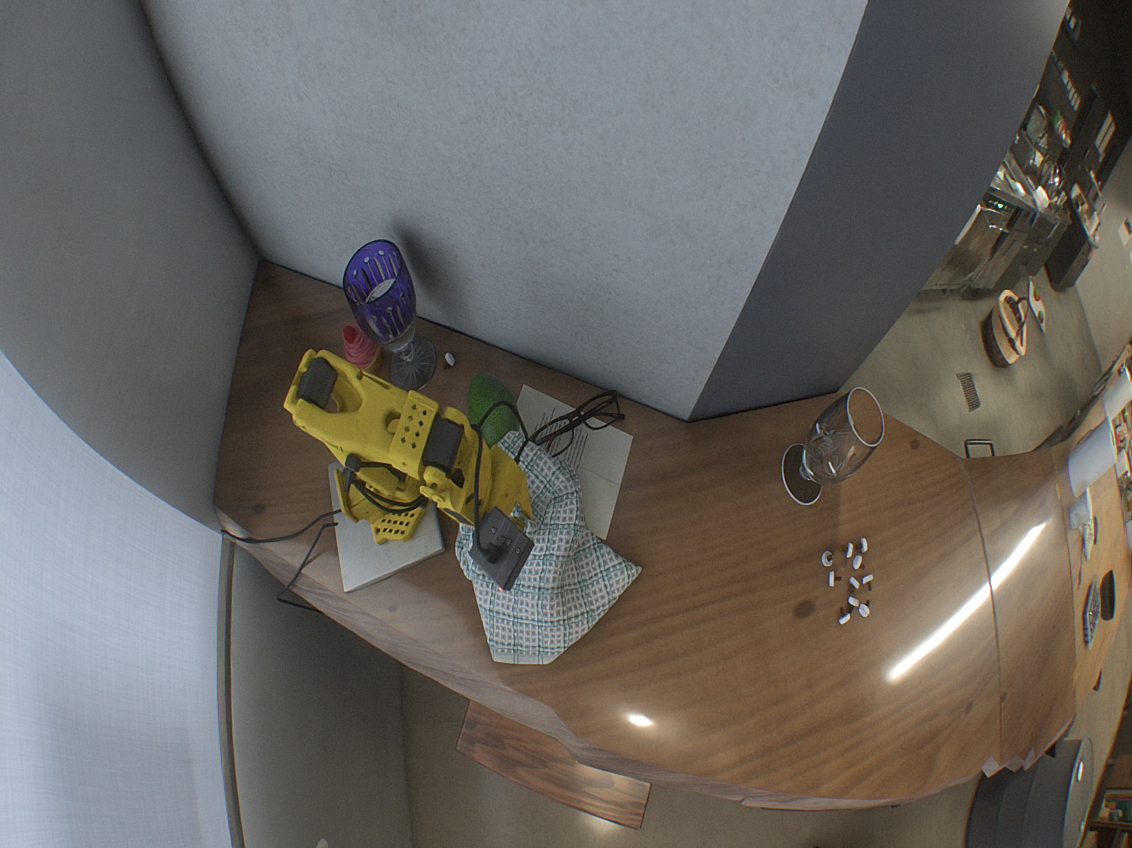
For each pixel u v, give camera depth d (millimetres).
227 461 562
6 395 105
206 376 549
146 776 215
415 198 462
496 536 344
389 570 499
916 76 198
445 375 622
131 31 266
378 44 317
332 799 704
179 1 280
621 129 316
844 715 432
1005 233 1445
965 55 170
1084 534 430
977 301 1973
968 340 1839
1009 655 405
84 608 196
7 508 95
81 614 189
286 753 595
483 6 271
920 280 402
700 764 427
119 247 334
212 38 331
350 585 489
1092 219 1363
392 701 1174
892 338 1814
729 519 542
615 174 350
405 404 339
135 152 344
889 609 481
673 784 438
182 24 310
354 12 295
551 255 457
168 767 260
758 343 463
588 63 283
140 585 301
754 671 466
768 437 587
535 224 431
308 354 349
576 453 578
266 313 671
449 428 347
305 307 673
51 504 169
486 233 467
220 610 448
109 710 192
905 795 366
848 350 517
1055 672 340
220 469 556
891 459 570
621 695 462
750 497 553
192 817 266
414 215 485
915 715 413
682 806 1121
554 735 475
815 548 523
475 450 374
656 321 472
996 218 1326
